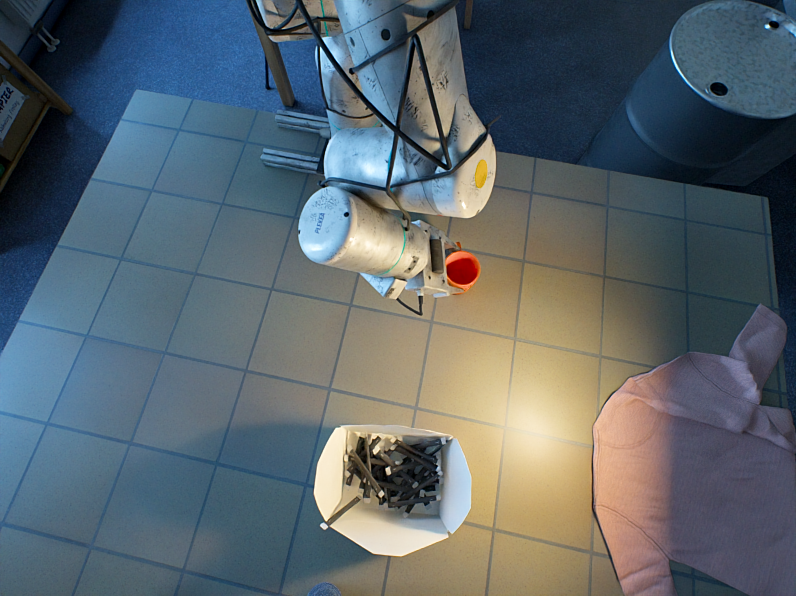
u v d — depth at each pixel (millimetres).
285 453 765
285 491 745
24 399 799
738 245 895
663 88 1207
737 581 695
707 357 815
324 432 777
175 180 955
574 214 921
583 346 826
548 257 889
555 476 751
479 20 2188
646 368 812
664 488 741
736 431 758
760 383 797
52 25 2184
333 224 449
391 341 832
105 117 1997
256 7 522
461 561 709
